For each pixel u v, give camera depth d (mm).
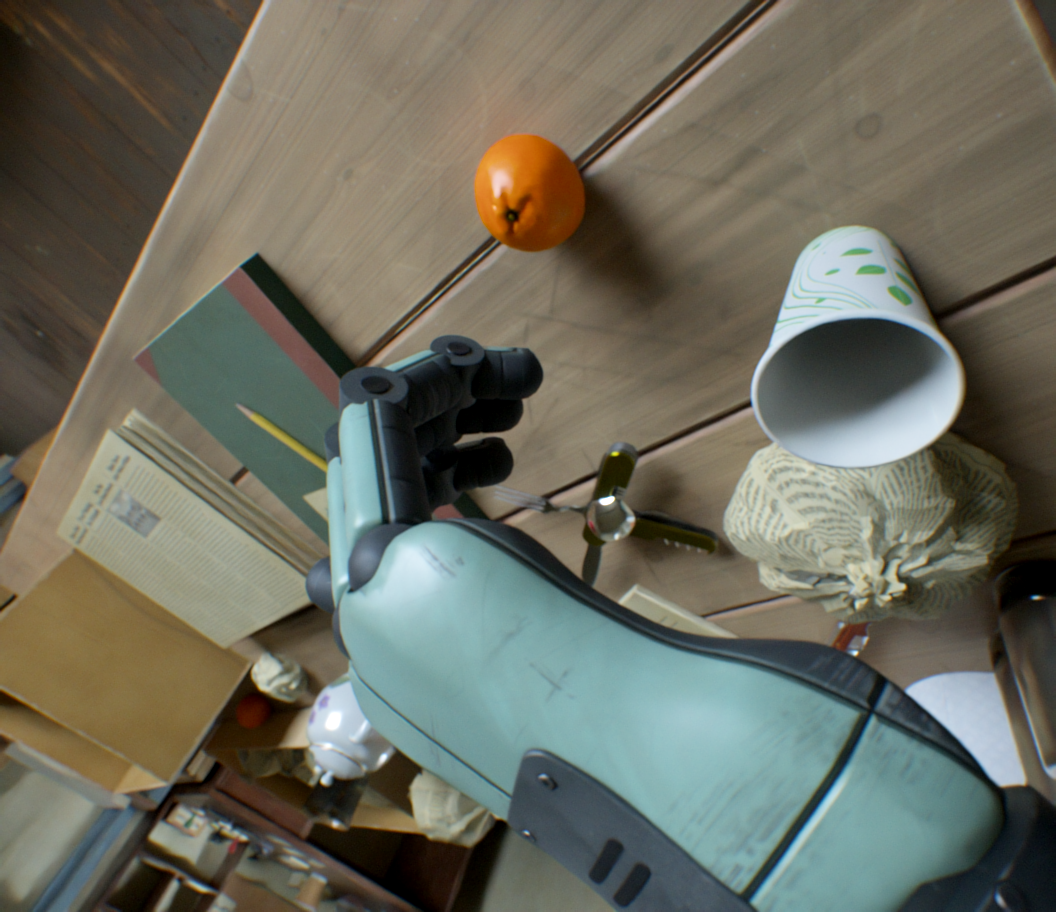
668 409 437
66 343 2018
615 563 567
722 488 469
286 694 973
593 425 468
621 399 444
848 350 336
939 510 340
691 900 89
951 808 82
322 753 821
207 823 2669
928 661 521
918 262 324
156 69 1278
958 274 321
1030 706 372
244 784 2364
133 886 2491
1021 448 373
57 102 1409
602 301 398
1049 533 410
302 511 634
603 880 105
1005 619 413
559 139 341
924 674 534
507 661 98
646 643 100
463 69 332
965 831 81
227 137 404
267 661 965
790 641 100
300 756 1173
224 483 684
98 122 1410
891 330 324
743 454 442
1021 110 270
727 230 344
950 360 249
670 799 90
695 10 284
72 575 927
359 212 411
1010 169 285
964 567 358
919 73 273
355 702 837
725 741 88
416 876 2978
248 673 1088
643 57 303
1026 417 359
